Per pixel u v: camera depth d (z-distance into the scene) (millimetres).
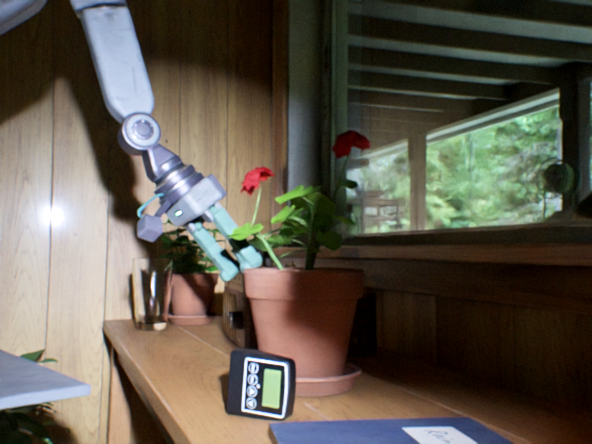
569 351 794
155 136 841
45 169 1682
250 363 640
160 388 775
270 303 738
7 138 1656
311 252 813
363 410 671
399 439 536
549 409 701
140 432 1731
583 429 628
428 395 748
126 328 1386
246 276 764
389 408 681
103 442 1699
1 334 1630
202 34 1844
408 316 1140
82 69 1727
